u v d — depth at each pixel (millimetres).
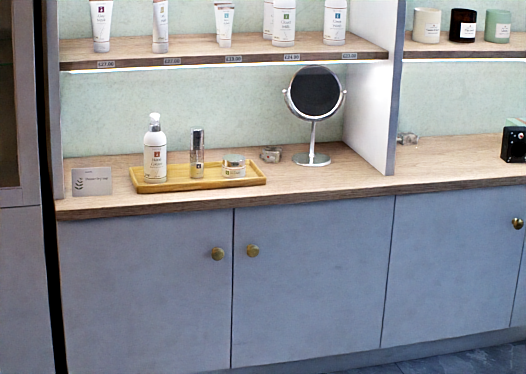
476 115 2731
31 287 2133
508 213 2446
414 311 2470
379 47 2288
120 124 2414
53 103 2019
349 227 2308
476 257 2467
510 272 2526
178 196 2152
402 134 2612
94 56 2079
